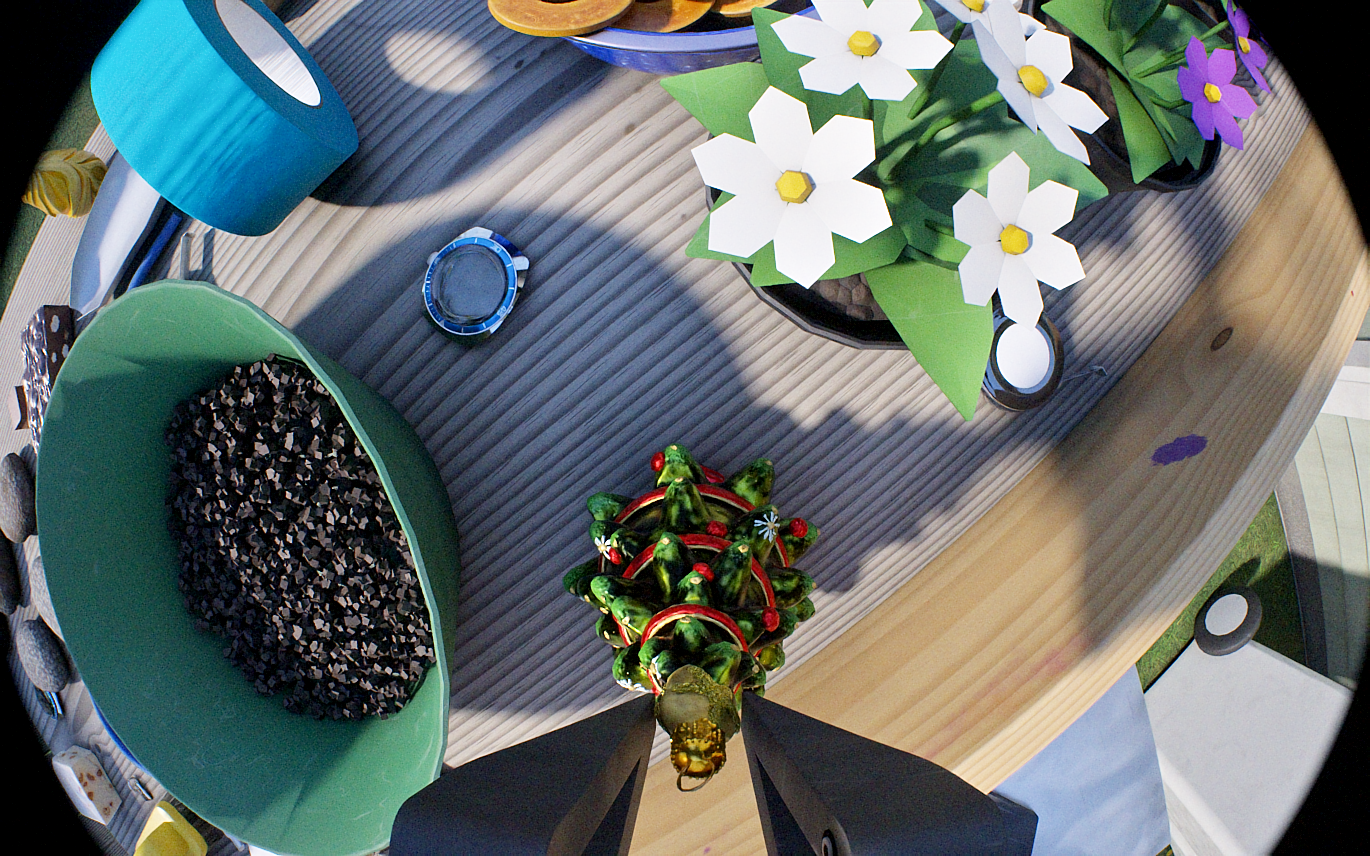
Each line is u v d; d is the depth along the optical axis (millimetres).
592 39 172
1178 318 243
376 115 240
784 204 116
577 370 256
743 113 150
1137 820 421
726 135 112
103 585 203
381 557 248
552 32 165
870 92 97
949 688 185
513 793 72
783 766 93
